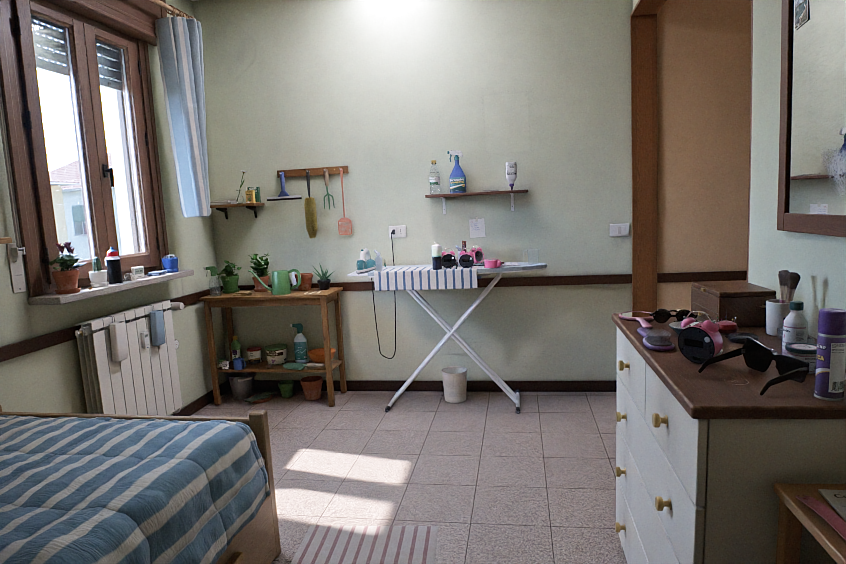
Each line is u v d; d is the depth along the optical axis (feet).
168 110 10.754
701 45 10.908
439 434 10.343
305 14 12.082
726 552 3.516
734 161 11.114
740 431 3.396
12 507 4.433
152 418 6.813
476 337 12.493
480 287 12.317
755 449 3.396
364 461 9.374
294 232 12.833
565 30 11.279
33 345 8.060
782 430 3.354
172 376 10.750
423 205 12.263
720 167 11.173
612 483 8.200
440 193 12.165
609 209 11.641
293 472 9.091
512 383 12.469
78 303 9.006
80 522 4.101
